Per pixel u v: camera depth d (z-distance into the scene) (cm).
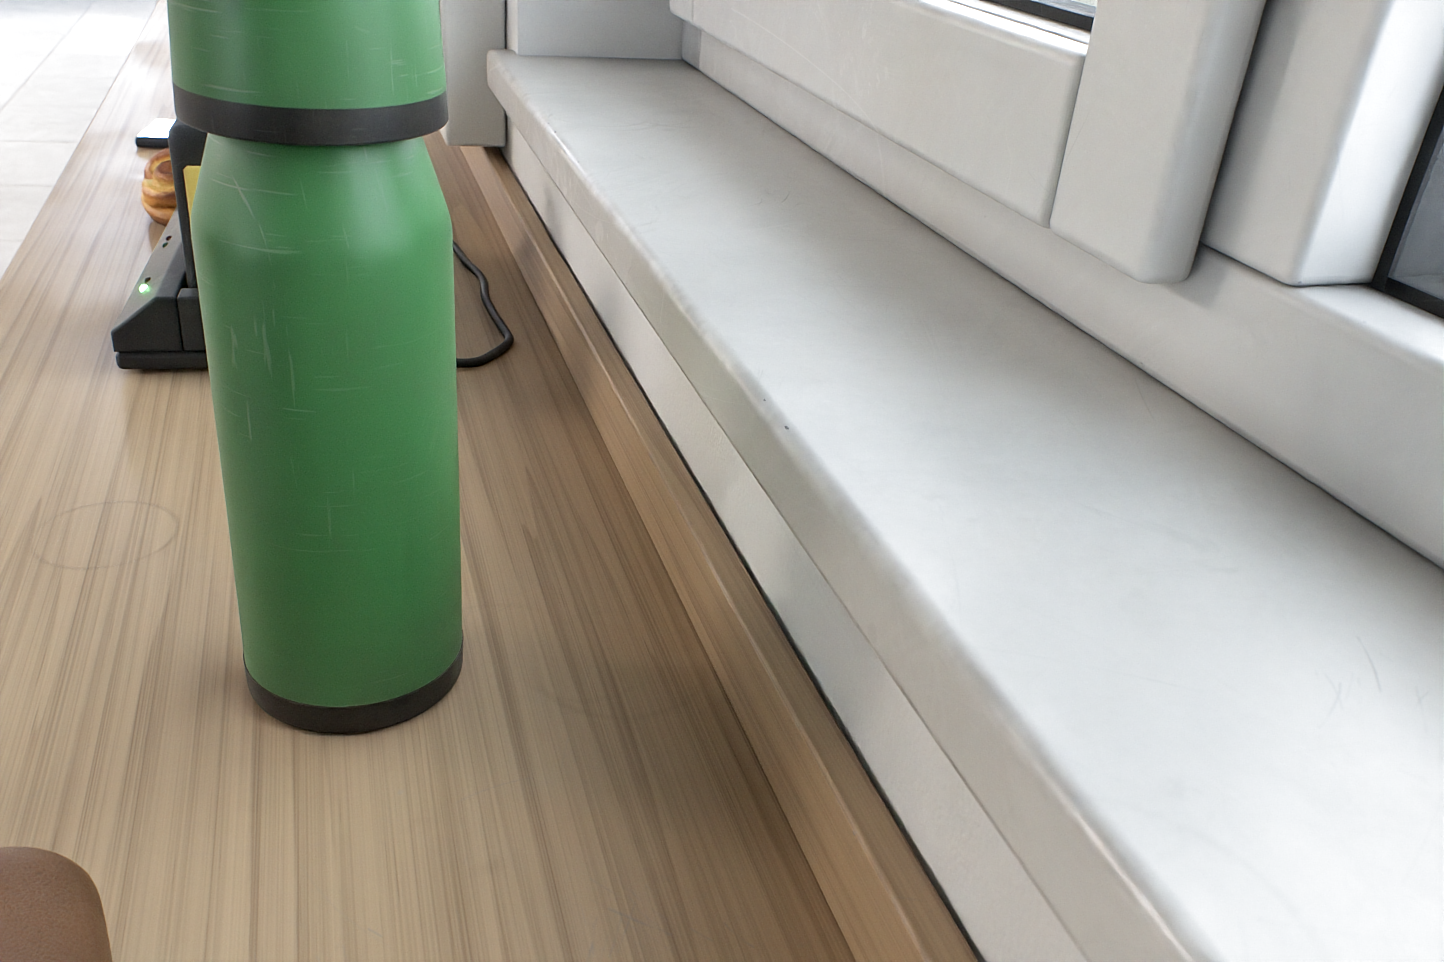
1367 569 33.0
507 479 61.6
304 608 41.3
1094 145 42.4
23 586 50.8
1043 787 25.2
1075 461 37.7
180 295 67.9
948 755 29.1
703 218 58.3
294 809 40.7
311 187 35.3
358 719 43.6
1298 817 24.3
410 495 40.6
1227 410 40.3
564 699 46.6
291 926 36.5
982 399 41.4
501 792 42.0
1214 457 38.6
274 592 41.3
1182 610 30.6
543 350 76.8
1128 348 44.9
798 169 67.9
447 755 43.4
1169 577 32.0
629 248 55.4
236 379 38.0
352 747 43.5
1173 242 40.1
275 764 42.5
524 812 41.2
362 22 33.5
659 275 51.3
